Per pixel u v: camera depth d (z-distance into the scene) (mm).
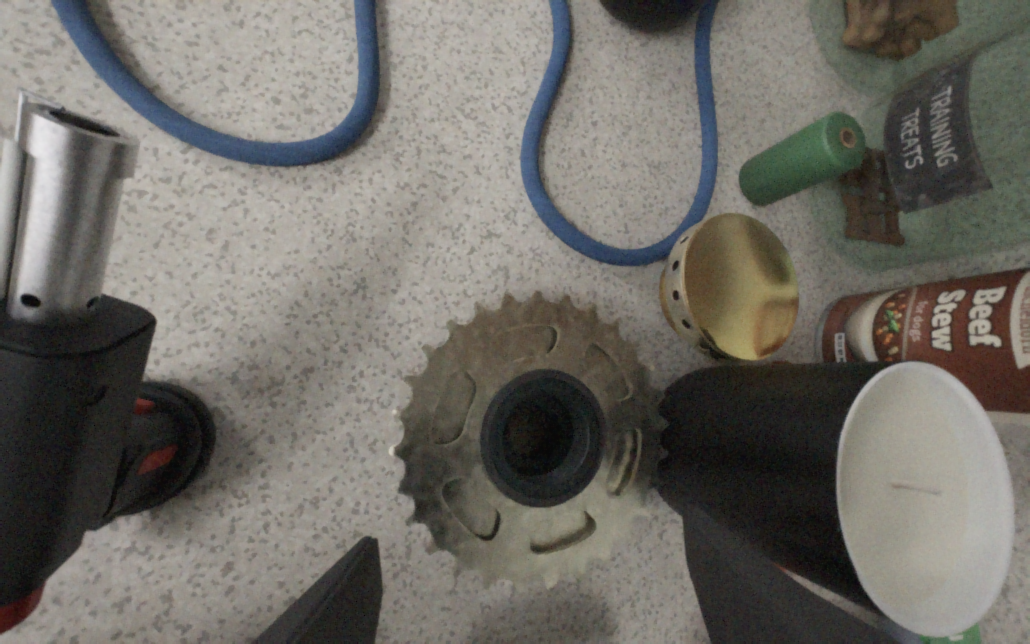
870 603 124
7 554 98
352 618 72
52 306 88
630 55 255
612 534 174
